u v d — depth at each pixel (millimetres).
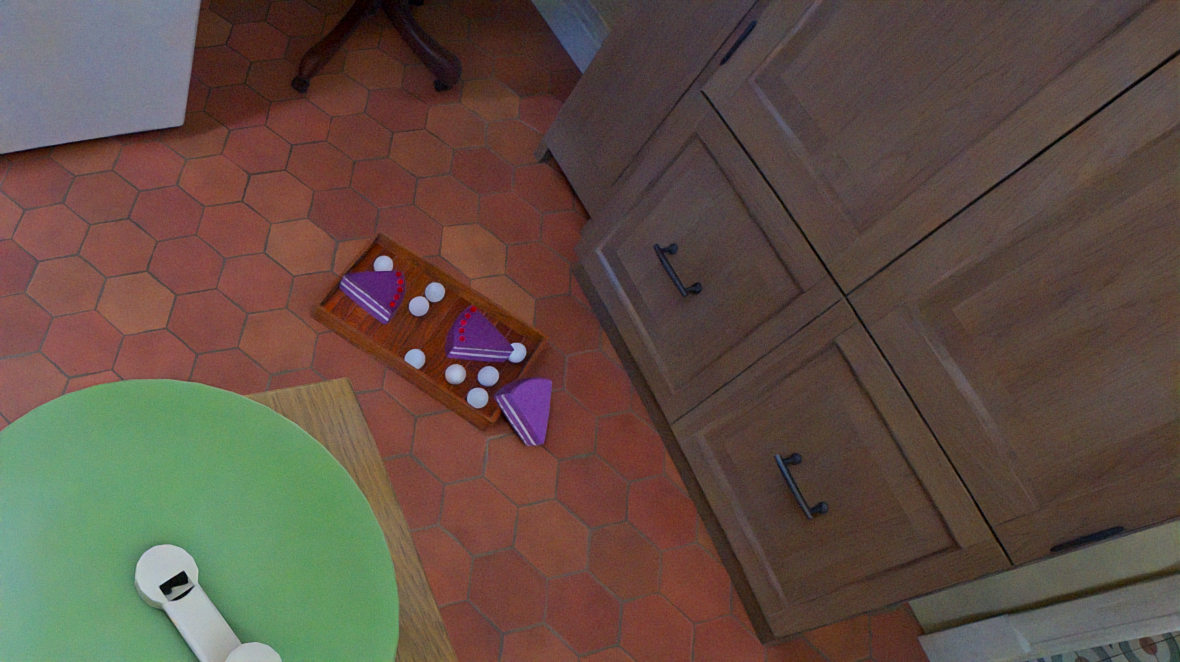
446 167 1816
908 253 990
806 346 1168
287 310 1666
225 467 429
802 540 1248
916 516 1058
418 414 1583
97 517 418
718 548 1479
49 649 395
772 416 1257
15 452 437
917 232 973
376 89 1905
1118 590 1097
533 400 1502
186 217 1752
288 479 429
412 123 1865
